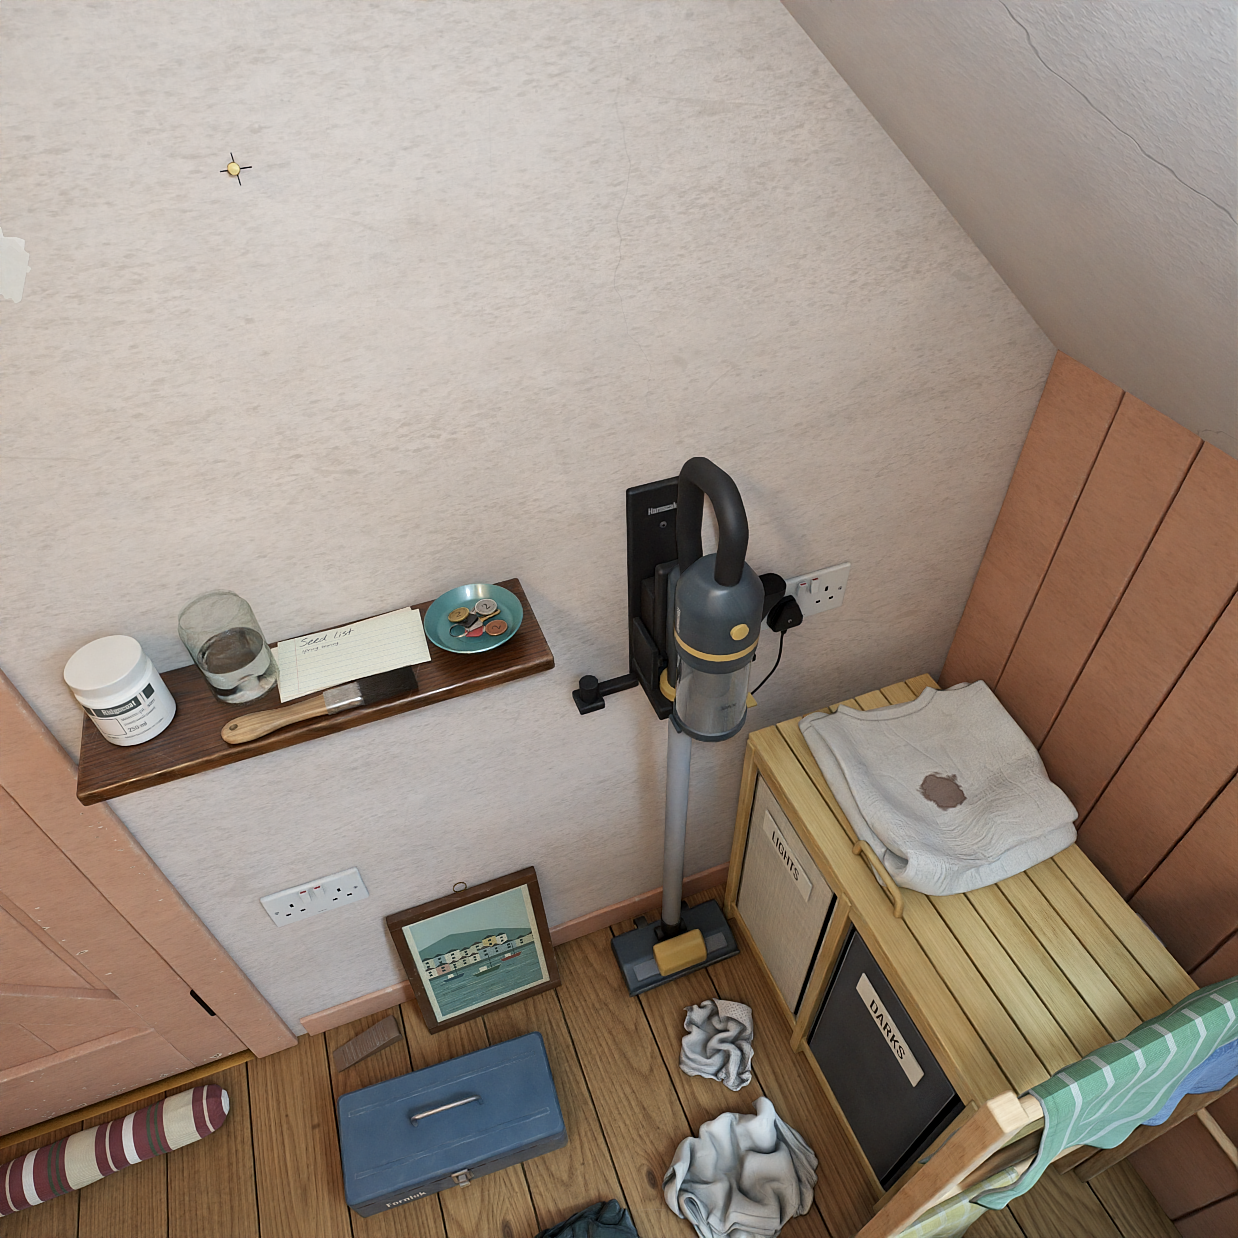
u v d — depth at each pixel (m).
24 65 0.573
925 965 1.081
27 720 0.908
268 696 0.919
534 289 0.818
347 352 0.792
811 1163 1.435
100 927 1.207
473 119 0.700
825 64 0.774
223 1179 1.452
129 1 0.572
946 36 0.548
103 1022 1.372
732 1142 1.452
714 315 0.909
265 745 0.878
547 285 0.820
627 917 1.776
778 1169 1.395
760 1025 1.620
